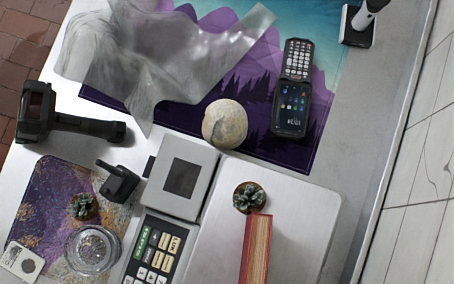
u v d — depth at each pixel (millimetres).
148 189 858
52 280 938
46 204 958
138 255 887
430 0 951
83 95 994
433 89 820
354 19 974
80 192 962
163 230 883
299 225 836
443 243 583
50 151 977
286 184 847
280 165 973
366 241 871
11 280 937
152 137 982
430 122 781
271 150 977
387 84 1000
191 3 1026
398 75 1003
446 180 639
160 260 863
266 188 846
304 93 957
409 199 760
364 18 936
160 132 984
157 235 881
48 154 977
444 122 717
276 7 1024
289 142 980
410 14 1024
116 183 854
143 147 979
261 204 825
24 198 960
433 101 800
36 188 963
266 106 991
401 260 703
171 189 857
